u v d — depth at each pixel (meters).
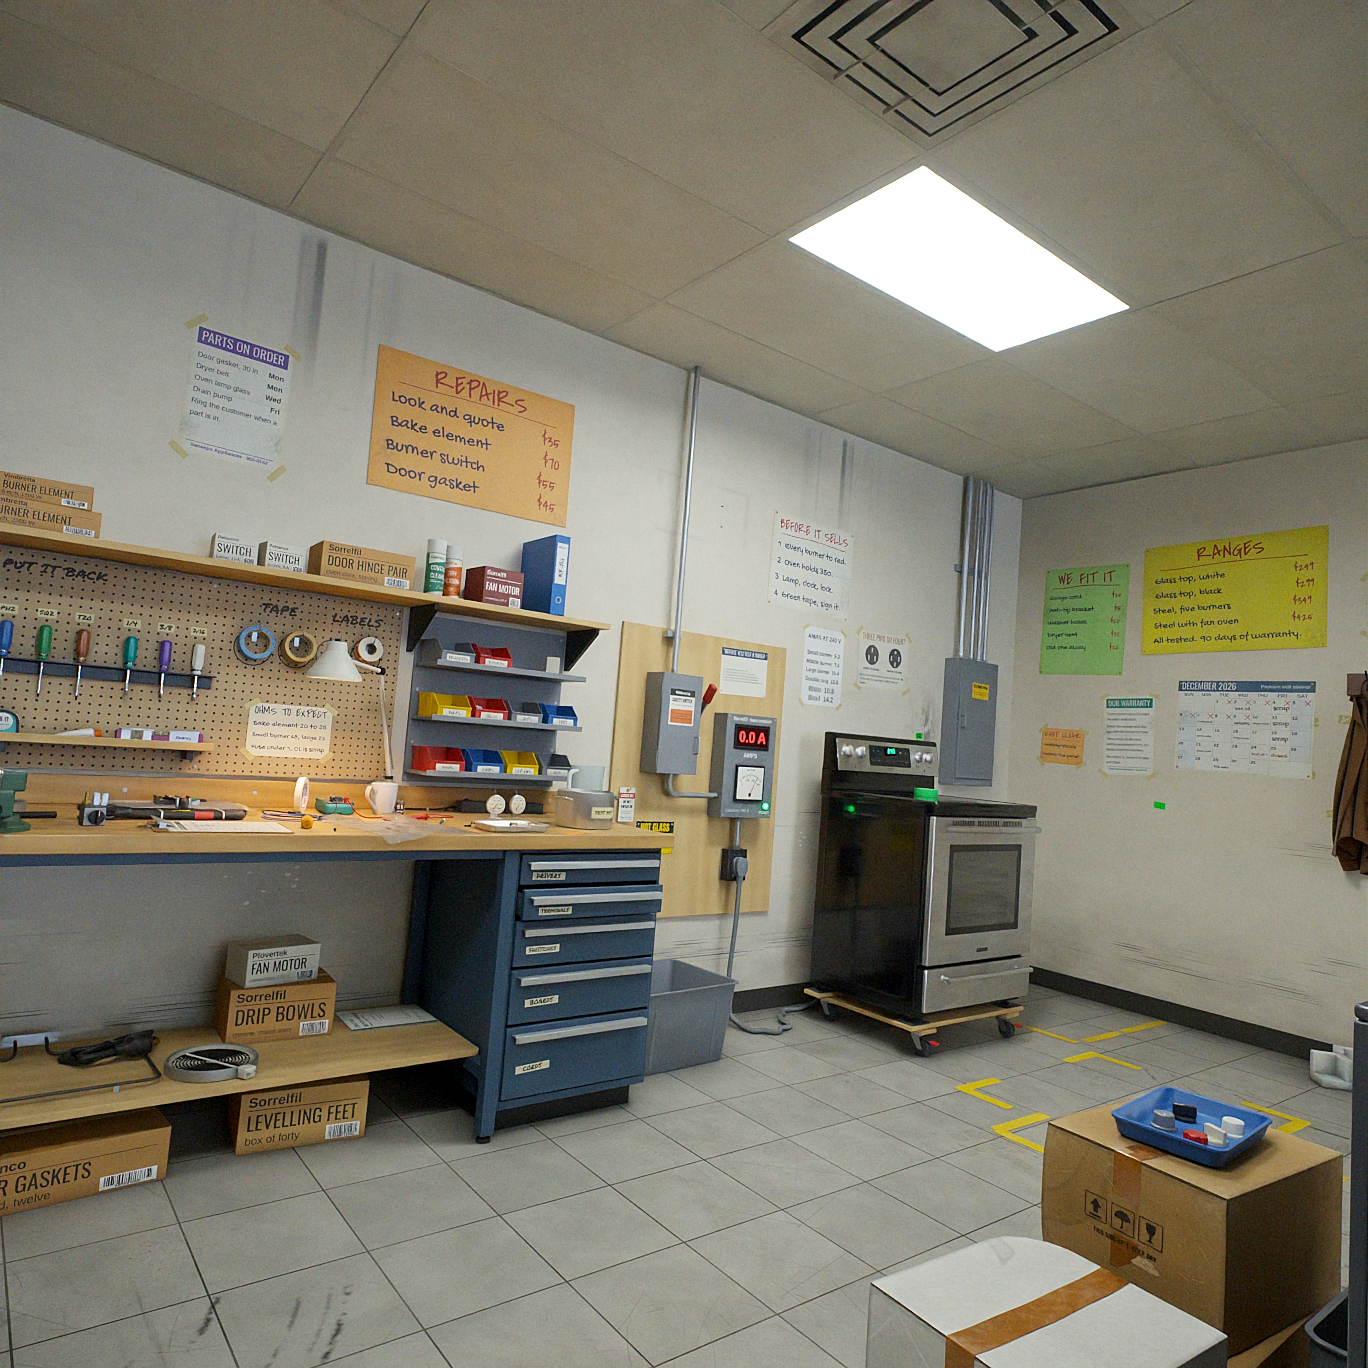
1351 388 3.823
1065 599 5.433
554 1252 2.201
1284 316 3.283
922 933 3.854
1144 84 2.242
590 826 3.102
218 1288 1.972
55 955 2.712
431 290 3.422
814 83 2.317
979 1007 4.214
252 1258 2.088
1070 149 2.492
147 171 2.871
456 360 3.479
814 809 4.611
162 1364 1.735
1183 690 4.859
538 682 3.662
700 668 4.153
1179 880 4.780
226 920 2.987
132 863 2.214
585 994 2.969
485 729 3.523
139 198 2.857
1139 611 5.085
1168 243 2.891
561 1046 2.914
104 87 2.550
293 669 3.094
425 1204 2.375
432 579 3.207
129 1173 2.355
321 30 2.273
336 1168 2.529
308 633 3.124
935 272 3.177
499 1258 2.159
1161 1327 1.370
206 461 2.962
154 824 2.354
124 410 2.827
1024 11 2.037
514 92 2.434
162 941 2.877
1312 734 4.381
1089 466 5.031
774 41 2.191
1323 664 4.376
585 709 3.809
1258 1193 1.492
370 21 2.227
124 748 2.799
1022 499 5.716
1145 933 4.886
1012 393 4.128
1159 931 4.831
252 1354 1.779
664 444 4.065
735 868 4.163
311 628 3.130
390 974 3.309
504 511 3.588
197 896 2.937
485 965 2.922
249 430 3.039
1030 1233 2.468
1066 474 5.194
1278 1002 4.380
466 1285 2.046
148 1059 2.549
